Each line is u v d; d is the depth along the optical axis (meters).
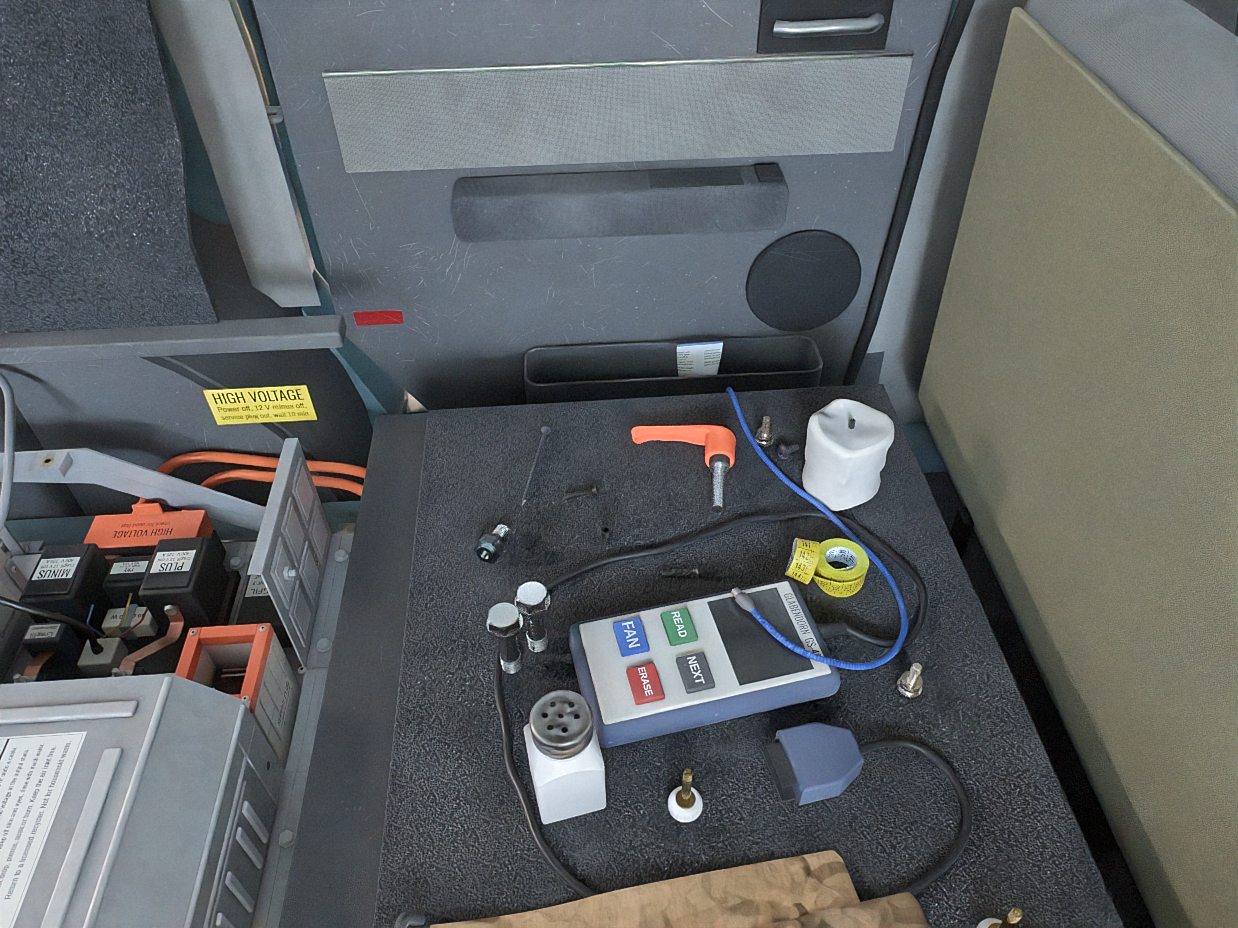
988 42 0.907
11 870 0.560
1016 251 0.755
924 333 1.158
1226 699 0.537
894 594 0.754
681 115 0.946
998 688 0.691
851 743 0.635
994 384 0.817
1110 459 0.640
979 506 0.872
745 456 0.872
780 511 0.821
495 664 0.710
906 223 1.050
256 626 0.775
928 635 0.725
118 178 0.792
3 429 0.942
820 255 1.060
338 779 0.657
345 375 1.159
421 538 0.802
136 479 0.884
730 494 0.836
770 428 0.899
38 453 0.850
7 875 0.558
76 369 0.896
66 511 1.030
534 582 0.681
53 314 0.837
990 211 0.797
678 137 0.963
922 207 1.037
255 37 0.958
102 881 0.554
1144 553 0.608
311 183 0.978
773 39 0.900
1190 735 0.574
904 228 1.045
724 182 0.959
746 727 0.670
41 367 0.891
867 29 0.876
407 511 0.842
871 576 0.768
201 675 0.769
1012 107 0.742
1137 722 0.632
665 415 0.914
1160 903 0.622
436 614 0.744
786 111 0.951
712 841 0.610
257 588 0.887
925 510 0.820
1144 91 0.592
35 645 0.799
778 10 0.881
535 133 0.950
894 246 1.053
